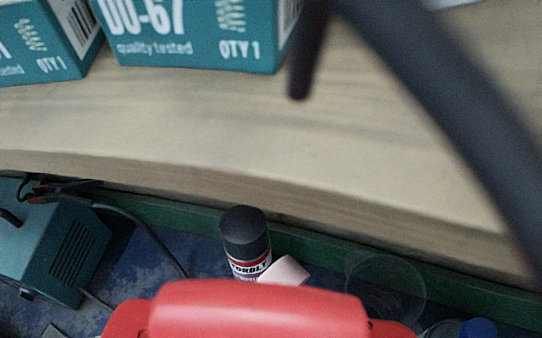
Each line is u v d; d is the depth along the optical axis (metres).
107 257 0.734
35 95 0.160
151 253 0.705
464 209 0.089
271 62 0.115
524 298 0.416
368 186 0.099
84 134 0.140
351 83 0.110
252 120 0.117
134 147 0.129
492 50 0.098
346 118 0.107
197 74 0.131
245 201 0.129
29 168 0.171
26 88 0.165
